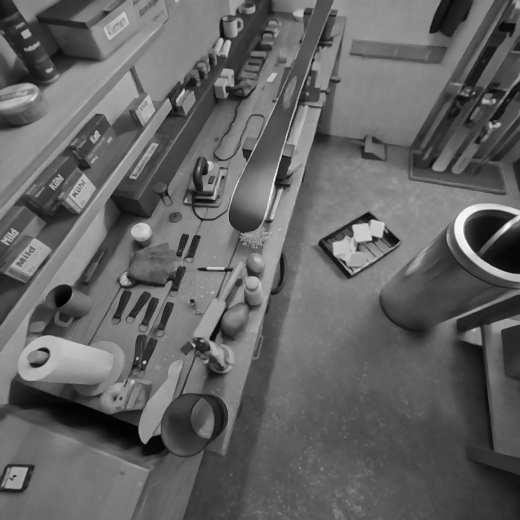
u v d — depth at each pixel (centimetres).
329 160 227.4
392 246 183.9
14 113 47.8
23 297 55.5
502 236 91.4
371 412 138.2
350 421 136.7
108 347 73.2
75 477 57.8
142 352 72.8
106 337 76.2
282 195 99.1
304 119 118.2
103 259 88.6
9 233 58.5
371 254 181.5
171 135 101.8
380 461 128.4
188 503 123.6
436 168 214.7
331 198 207.4
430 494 122.0
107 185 70.6
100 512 54.9
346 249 173.0
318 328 159.9
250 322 76.7
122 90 86.0
